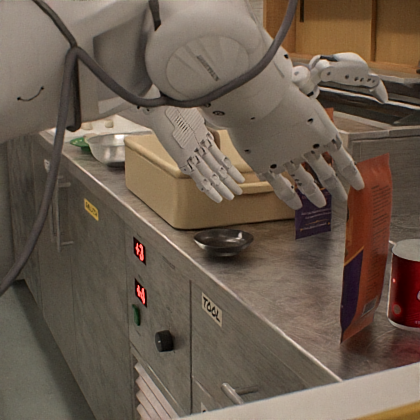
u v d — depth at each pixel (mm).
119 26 455
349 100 1826
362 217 746
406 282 806
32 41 427
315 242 1135
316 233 1171
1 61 424
